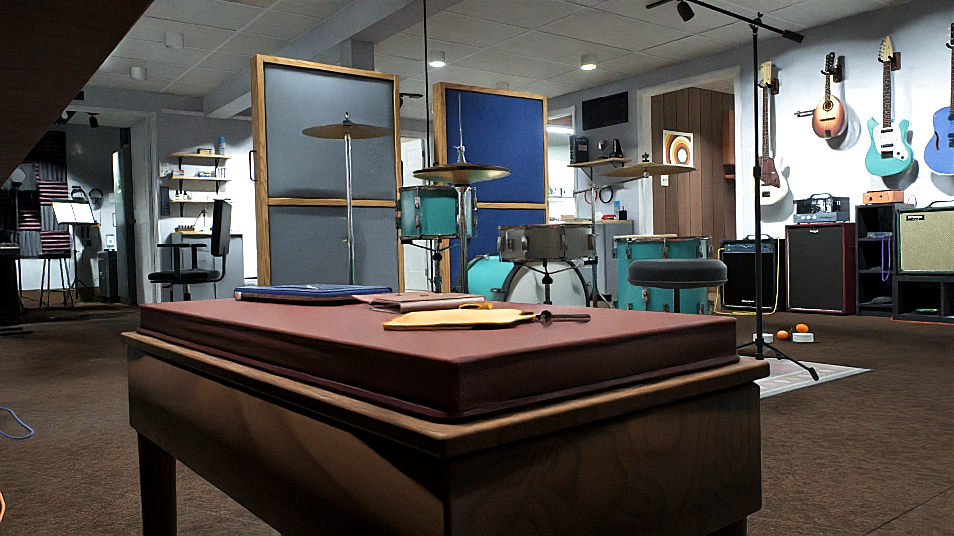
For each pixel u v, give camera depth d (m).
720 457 0.509
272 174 3.477
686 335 0.503
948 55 4.937
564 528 0.410
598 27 5.550
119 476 1.839
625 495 0.444
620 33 5.725
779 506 1.516
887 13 5.241
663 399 0.459
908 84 5.145
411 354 0.399
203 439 0.649
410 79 7.088
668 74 6.817
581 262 7.227
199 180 7.646
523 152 4.433
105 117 8.637
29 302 8.695
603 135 7.508
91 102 7.041
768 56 5.996
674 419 0.475
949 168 4.809
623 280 3.219
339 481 0.446
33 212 8.688
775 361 3.288
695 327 0.510
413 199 2.894
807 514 1.468
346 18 4.955
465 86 4.179
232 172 7.868
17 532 1.481
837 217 5.229
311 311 0.690
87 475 1.854
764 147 5.875
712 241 7.967
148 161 7.549
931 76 5.025
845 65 5.494
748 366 0.524
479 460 0.370
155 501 0.846
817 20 5.522
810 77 5.716
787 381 2.819
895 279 4.860
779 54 5.918
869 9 5.288
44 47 0.268
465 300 0.667
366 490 0.420
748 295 5.727
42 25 0.243
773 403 2.471
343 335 0.488
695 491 0.490
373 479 0.413
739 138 6.221
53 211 8.820
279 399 0.504
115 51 5.870
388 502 0.401
